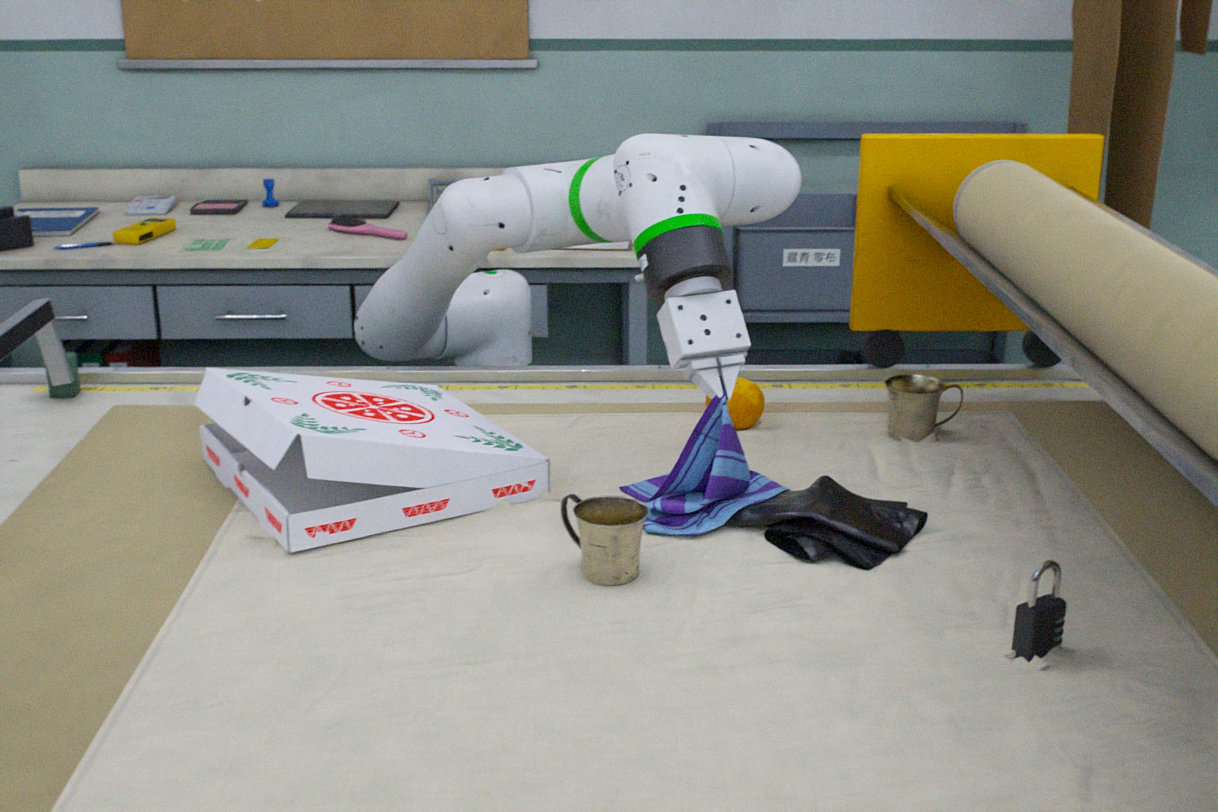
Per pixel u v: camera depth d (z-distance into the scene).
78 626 1.362
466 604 1.405
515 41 3.499
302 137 3.580
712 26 3.508
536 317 3.100
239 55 3.497
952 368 2.081
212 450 1.711
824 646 1.327
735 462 1.583
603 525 1.411
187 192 3.590
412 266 2.107
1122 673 1.281
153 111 3.551
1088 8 3.343
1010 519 1.603
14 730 1.189
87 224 3.327
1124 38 3.411
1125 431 1.876
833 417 1.923
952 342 3.797
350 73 3.529
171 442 1.830
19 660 1.300
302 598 1.417
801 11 3.499
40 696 1.241
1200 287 1.250
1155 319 1.248
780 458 1.779
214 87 3.534
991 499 1.658
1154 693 1.248
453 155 3.603
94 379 2.059
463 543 1.540
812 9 3.498
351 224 3.235
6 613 1.386
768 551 1.523
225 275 3.053
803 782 1.121
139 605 1.403
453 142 3.592
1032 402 1.985
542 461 1.644
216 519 1.600
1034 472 1.737
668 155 1.610
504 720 1.205
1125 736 1.183
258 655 1.309
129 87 3.529
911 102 3.580
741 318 1.590
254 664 1.293
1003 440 1.841
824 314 3.266
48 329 1.946
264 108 3.554
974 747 1.168
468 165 3.612
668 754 1.157
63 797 1.099
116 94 3.535
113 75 3.519
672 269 1.572
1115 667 1.291
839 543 1.500
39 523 1.589
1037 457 1.784
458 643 1.331
